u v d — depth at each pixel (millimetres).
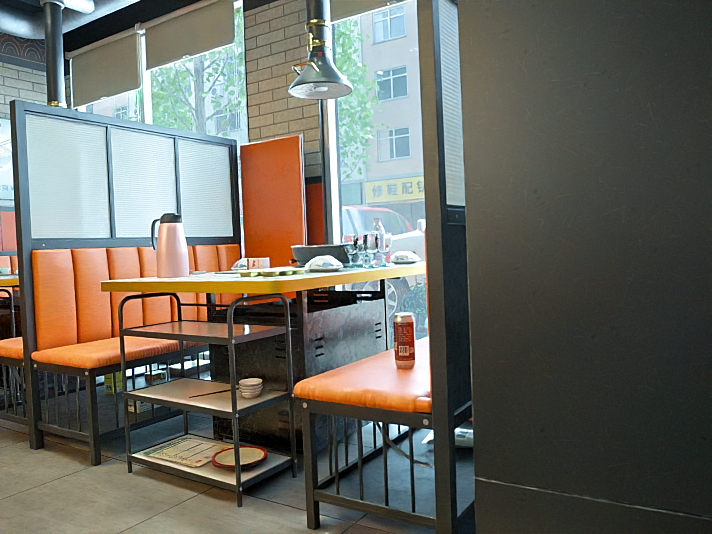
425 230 1504
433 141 1434
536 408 1334
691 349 1157
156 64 4321
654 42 1165
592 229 1249
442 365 1451
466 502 1632
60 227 2674
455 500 1480
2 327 3567
